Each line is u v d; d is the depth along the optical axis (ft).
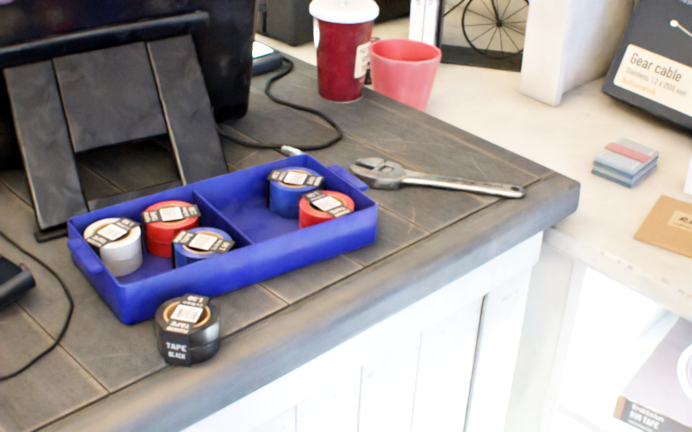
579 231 3.954
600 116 4.995
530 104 5.071
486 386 4.205
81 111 3.417
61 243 3.294
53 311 2.952
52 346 2.782
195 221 3.227
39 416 2.532
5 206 3.493
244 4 3.761
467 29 6.062
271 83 4.596
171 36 3.639
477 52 5.669
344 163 3.910
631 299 4.580
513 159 4.025
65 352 2.781
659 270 3.723
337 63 4.309
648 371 4.409
